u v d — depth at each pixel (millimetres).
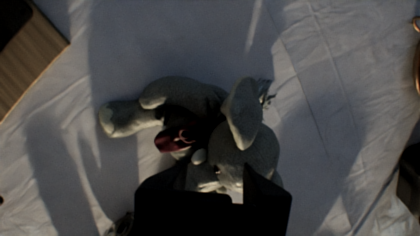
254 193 202
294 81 497
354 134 564
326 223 639
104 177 495
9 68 387
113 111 417
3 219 487
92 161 481
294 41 473
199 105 381
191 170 341
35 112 433
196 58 455
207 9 431
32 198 483
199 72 463
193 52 451
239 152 308
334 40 486
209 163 335
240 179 315
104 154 481
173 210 167
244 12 443
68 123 451
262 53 471
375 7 478
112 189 506
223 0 431
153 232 163
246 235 163
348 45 494
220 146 319
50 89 426
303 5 455
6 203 477
